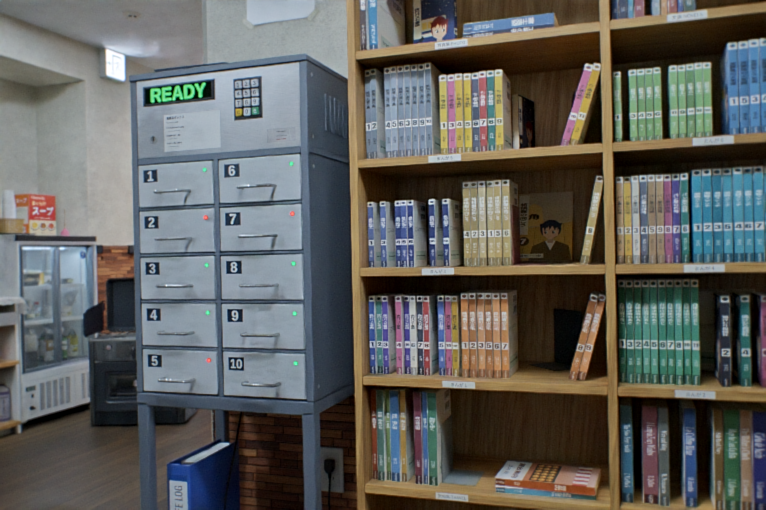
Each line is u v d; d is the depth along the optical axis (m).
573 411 1.703
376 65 1.624
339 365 1.663
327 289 1.606
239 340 1.583
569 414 1.706
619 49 1.533
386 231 1.592
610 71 1.389
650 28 1.389
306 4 1.953
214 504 1.794
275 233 1.550
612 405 1.393
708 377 1.466
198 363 1.619
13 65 3.998
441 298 1.557
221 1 2.045
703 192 1.373
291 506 1.981
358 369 1.571
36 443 3.534
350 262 1.741
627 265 1.385
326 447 1.934
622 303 1.433
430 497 1.523
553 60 1.613
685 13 1.345
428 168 1.610
